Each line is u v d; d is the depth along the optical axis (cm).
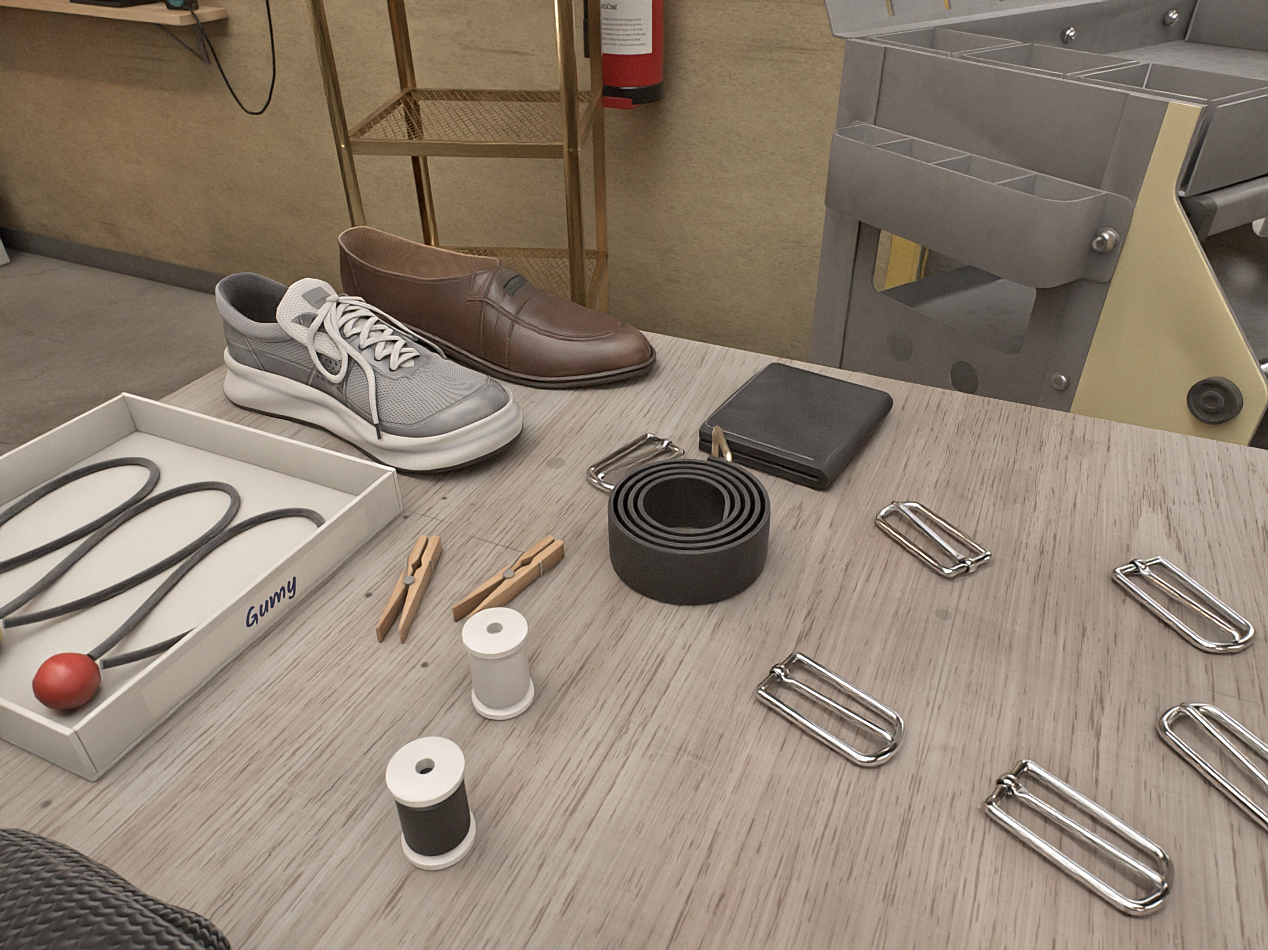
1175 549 49.3
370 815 35.9
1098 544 49.7
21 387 241.6
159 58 250.8
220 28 236.8
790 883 33.5
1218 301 63.7
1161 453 57.1
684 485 49.3
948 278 111.3
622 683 41.5
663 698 40.7
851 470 55.7
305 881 33.7
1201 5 108.9
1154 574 46.7
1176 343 67.0
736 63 185.8
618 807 36.1
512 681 38.8
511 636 38.0
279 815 36.0
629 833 35.2
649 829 35.3
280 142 248.0
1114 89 66.2
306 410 60.0
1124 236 67.7
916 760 37.9
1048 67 80.6
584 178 214.1
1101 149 67.9
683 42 188.1
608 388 64.6
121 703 37.6
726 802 36.3
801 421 57.2
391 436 55.0
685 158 200.8
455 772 32.5
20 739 38.3
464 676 41.9
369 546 49.9
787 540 50.1
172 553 49.1
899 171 77.4
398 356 56.4
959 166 76.5
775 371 62.8
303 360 58.0
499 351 64.8
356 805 36.3
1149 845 34.2
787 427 56.6
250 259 277.1
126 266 303.0
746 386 61.0
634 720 39.7
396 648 43.4
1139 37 108.2
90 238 304.2
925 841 34.9
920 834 35.1
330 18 221.2
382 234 71.5
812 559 48.7
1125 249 68.2
